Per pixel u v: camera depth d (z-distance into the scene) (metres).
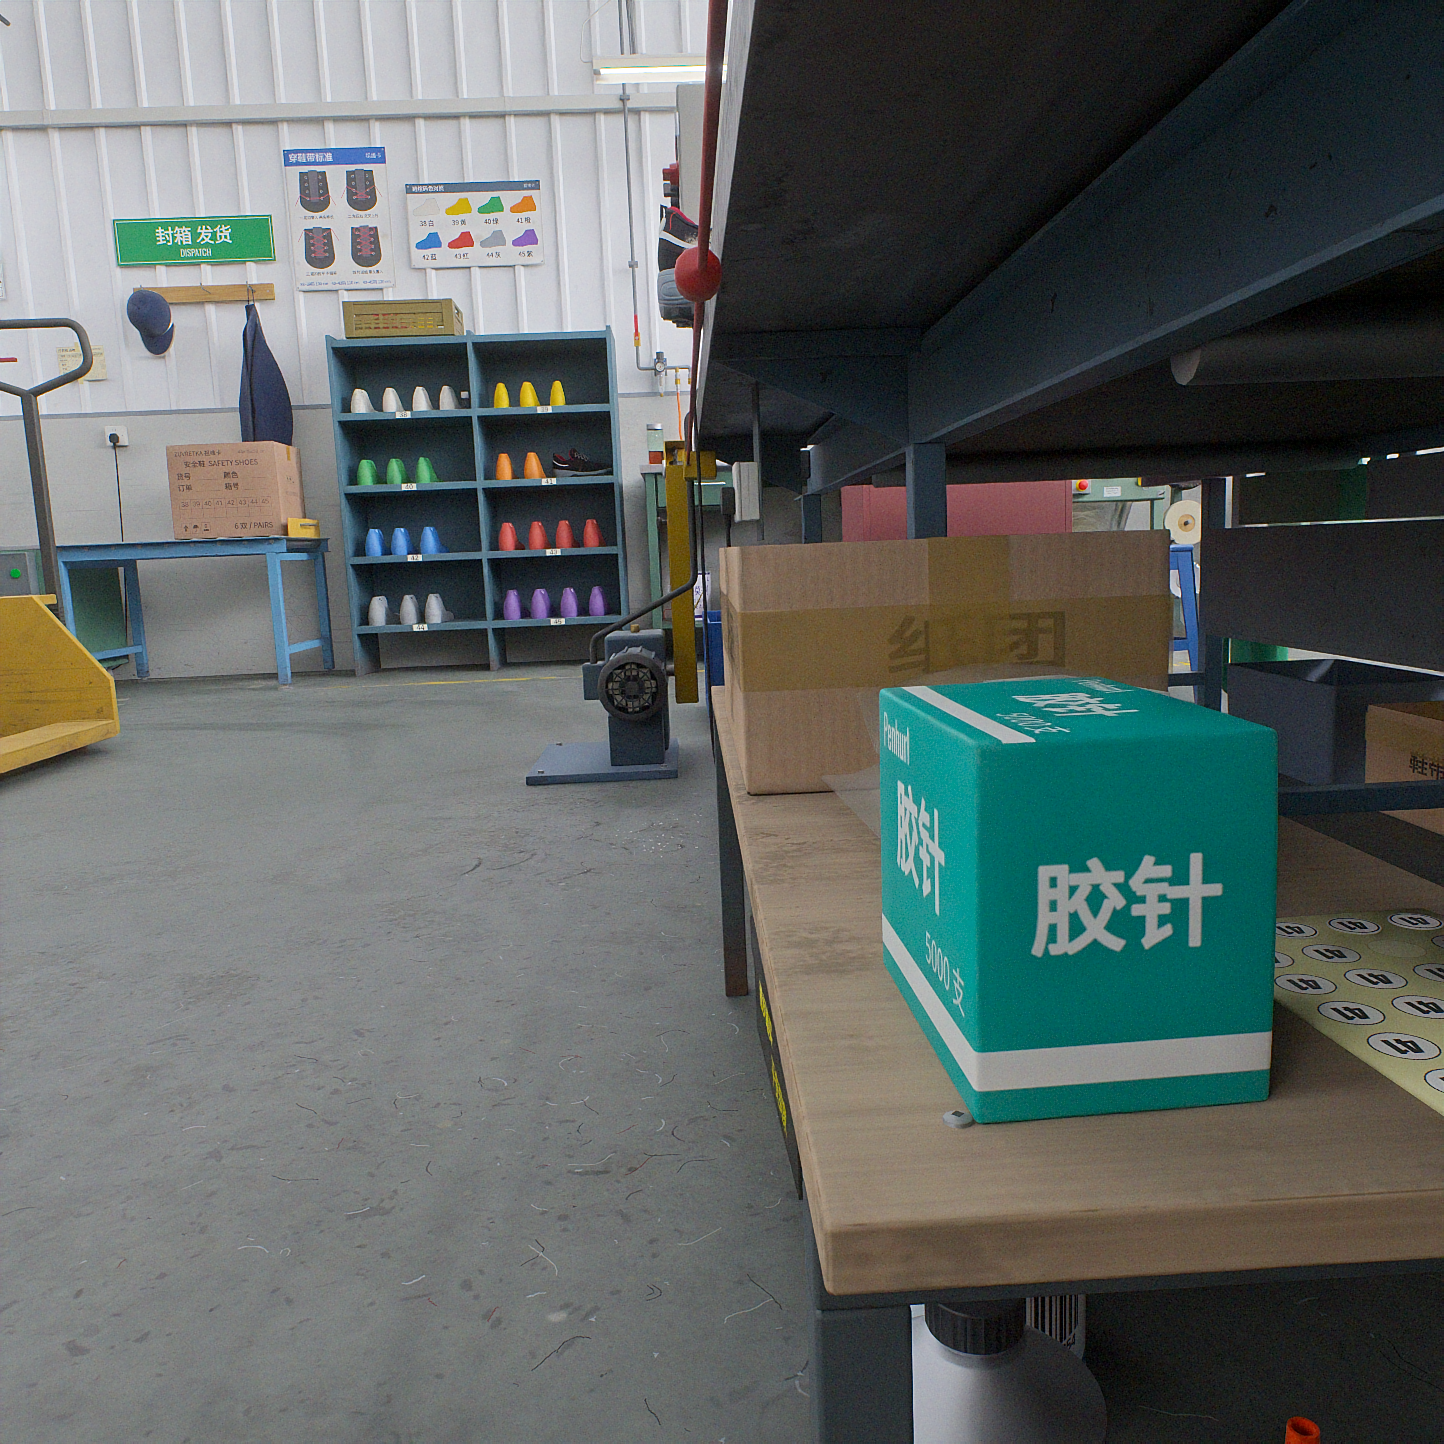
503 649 5.387
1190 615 3.280
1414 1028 0.339
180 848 2.074
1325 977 0.380
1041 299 0.989
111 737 3.527
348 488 4.980
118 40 5.066
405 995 1.325
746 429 2.377
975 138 0.707
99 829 2.257
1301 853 0.532
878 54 0.580
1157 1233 0.260
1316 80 0.558
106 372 5.249
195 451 4.707
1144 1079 0.299
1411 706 1.995
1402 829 1.862
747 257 0.973
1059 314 0.945
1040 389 0.895
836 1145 0.290
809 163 0.741
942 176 0.778
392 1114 1.040
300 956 1.473
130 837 2.177
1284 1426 0.637
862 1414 0.297
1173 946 0.294
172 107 5.061
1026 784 0.284
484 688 4.445
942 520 1.337
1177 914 0.293
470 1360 0.716
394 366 5.254
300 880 1.830
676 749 2.778
